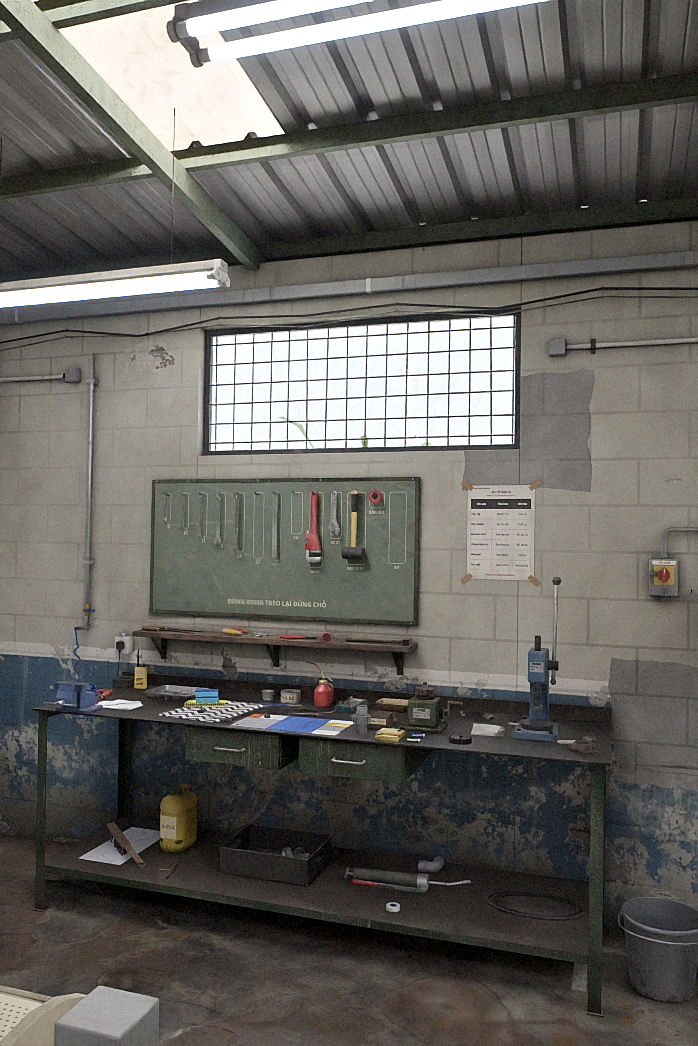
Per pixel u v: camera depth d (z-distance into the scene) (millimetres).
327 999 2889
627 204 3597
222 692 3998
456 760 3678
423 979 3032
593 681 3501
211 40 2708
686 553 3396
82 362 4346
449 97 2936
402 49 2702
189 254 4272
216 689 3695
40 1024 1087
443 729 3243
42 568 4398
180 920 3473
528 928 3025
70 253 4357
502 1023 2757
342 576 3850
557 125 3062
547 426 3584
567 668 3536
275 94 2961
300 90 2932
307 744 3171
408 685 3754
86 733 4289
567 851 3519
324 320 3961
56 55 2561
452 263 3732
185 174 3340
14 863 4045
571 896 3306
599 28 2561
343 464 3875
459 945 3294
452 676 3691
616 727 3467
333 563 3865
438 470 3732
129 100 3047
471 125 2965
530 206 3711
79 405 4346
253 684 3972
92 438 4292
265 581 3972
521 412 3620
